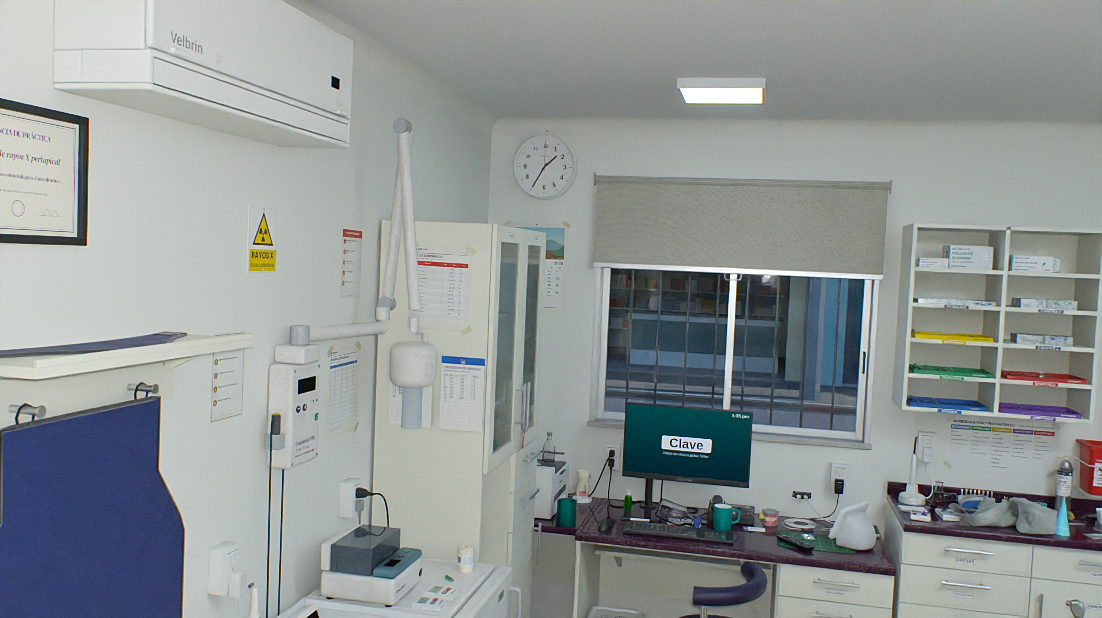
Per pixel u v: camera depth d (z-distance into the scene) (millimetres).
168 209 1976
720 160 4031
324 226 2684
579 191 4175
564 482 4042
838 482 3905
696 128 4037
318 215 2644
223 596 2267
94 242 1763
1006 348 3799
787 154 3967
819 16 2307
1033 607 3365
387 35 2710
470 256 2984
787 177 3971
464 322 2998
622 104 3715
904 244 3802
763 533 3742
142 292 1908
